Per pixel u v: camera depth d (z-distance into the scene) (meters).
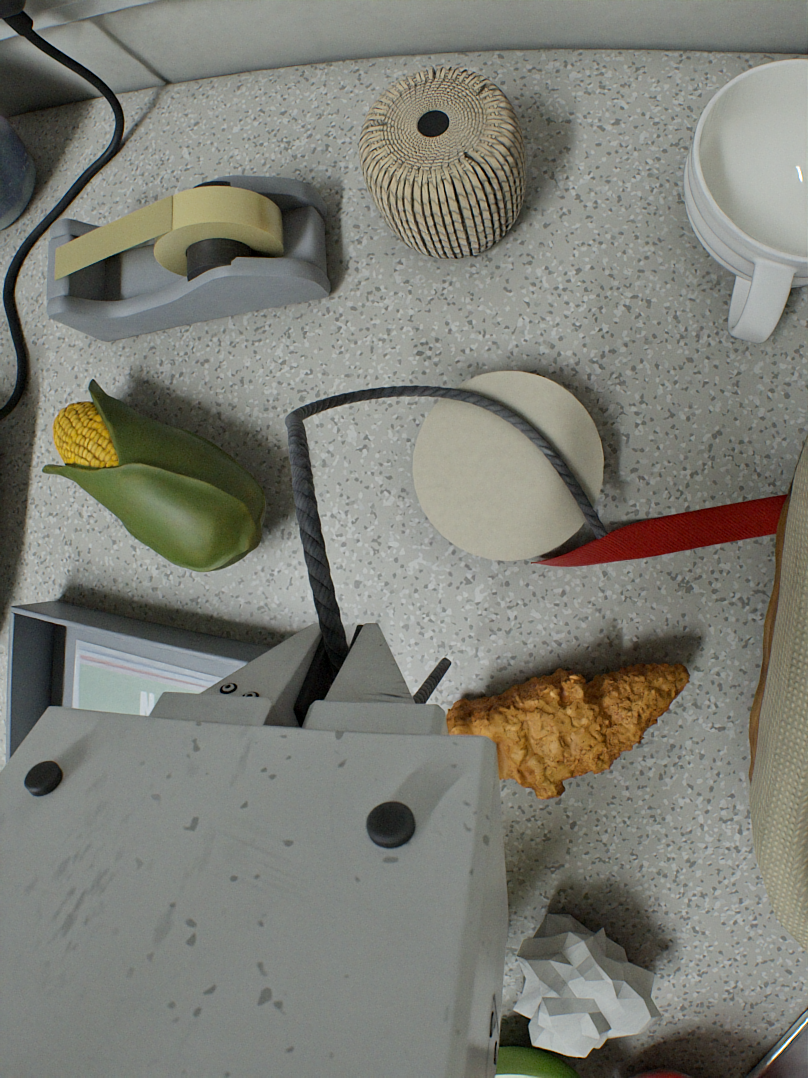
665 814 0.286
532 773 0.259
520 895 0.303
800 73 0.216
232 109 0.342
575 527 0.275
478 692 0.309
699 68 0.278
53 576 0.372
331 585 0.138
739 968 0.275
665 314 0.286
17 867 0.074
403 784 0.079
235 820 0.078
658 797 0.287
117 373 0.360
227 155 0.342
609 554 0.290
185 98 0.350
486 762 0.080
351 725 0.105
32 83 0.356
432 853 0.070
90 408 0.311
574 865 0.297
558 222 0.298
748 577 0.278
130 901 0.069
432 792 0.077
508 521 0.283
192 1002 0.057
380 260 0.320
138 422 0.304
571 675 0.260
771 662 0.214
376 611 0.321
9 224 0.379
